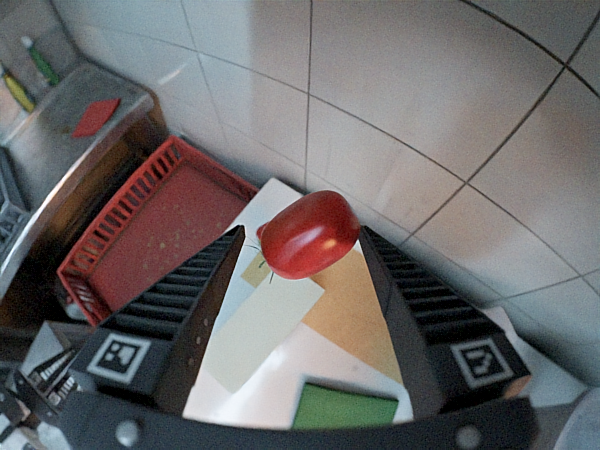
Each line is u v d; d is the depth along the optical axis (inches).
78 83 30.71
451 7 6.21
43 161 24.68
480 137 9.55
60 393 19.33
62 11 22.62
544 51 5.09
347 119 14.15
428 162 12.82
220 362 16.12
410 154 13.24
